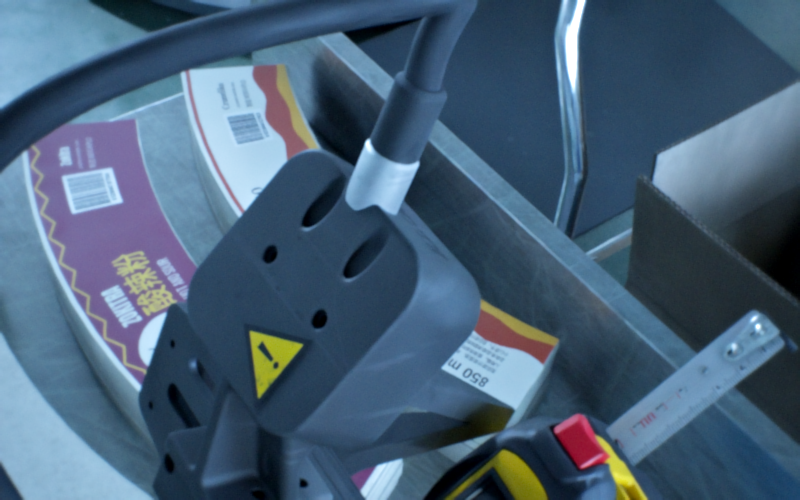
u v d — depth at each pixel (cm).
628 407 75.8
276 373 21.6
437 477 74.8
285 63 98.0
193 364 31.4
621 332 73.0
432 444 36.4
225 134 88.1
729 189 133.7
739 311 114.1
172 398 32.4
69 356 79.8
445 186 83.9
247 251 22.9
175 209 90.5
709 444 70.1
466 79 225.5
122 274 77.4
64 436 69.6
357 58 89.3
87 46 234.5
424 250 21.2
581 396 80.2
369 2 18.6
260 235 22.9
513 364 74.0
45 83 17.1
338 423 21.7
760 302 109.9
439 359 22.3
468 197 81.8
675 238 116.7
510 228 78.9
